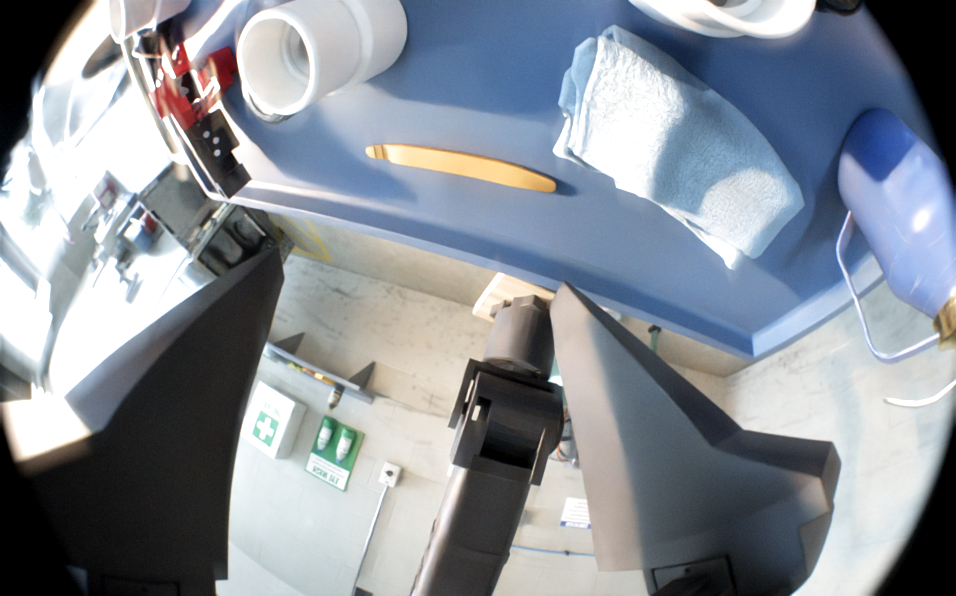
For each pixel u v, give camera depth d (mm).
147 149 1153
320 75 67
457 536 138
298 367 1584
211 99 101
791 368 1089
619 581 1101
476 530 141
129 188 2024
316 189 209
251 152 179
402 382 1758
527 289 229
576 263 203
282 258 1869
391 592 1060
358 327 1923
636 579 1091
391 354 1845
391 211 210
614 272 199
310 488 1348
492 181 160
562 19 72
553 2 66
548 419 173
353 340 1873
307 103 77
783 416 1036
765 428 1168
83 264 1858
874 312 414
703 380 1831
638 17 59
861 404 405
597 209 157
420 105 128
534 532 1326
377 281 2118
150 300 1847
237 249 1803
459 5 75
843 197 52
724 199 81
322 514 1275
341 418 1605
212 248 1553
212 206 1248
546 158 139
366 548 1188
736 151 63
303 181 203
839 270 87
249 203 214
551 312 81
